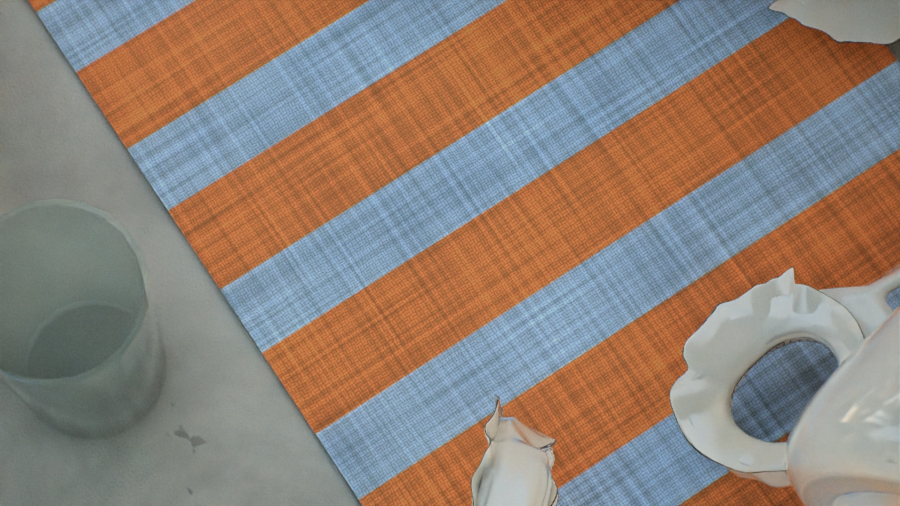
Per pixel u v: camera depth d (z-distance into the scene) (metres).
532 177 1.101
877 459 0.936
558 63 1.115
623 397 1.075
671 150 1.104
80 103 1.112
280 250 1.092
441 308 1.085
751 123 1.108
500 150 1.104
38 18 1.122
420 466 1.066
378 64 1.115
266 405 1.075
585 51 1.117
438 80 1.113
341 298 1.086
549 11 1.122
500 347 1.080
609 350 1.080
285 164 1.102
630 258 1.091
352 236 1.093
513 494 0.969
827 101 1.111
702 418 1.043
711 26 1.120
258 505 1.064
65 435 1.072
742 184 1.100
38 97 1.112
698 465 1.067
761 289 1.054
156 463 1.068
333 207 1.097
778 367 1.078
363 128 1.107
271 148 1.104
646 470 1.066
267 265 1.090
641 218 1.096
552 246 1.092
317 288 1.087
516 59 1.116
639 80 1.113
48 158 1.105
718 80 1.113
